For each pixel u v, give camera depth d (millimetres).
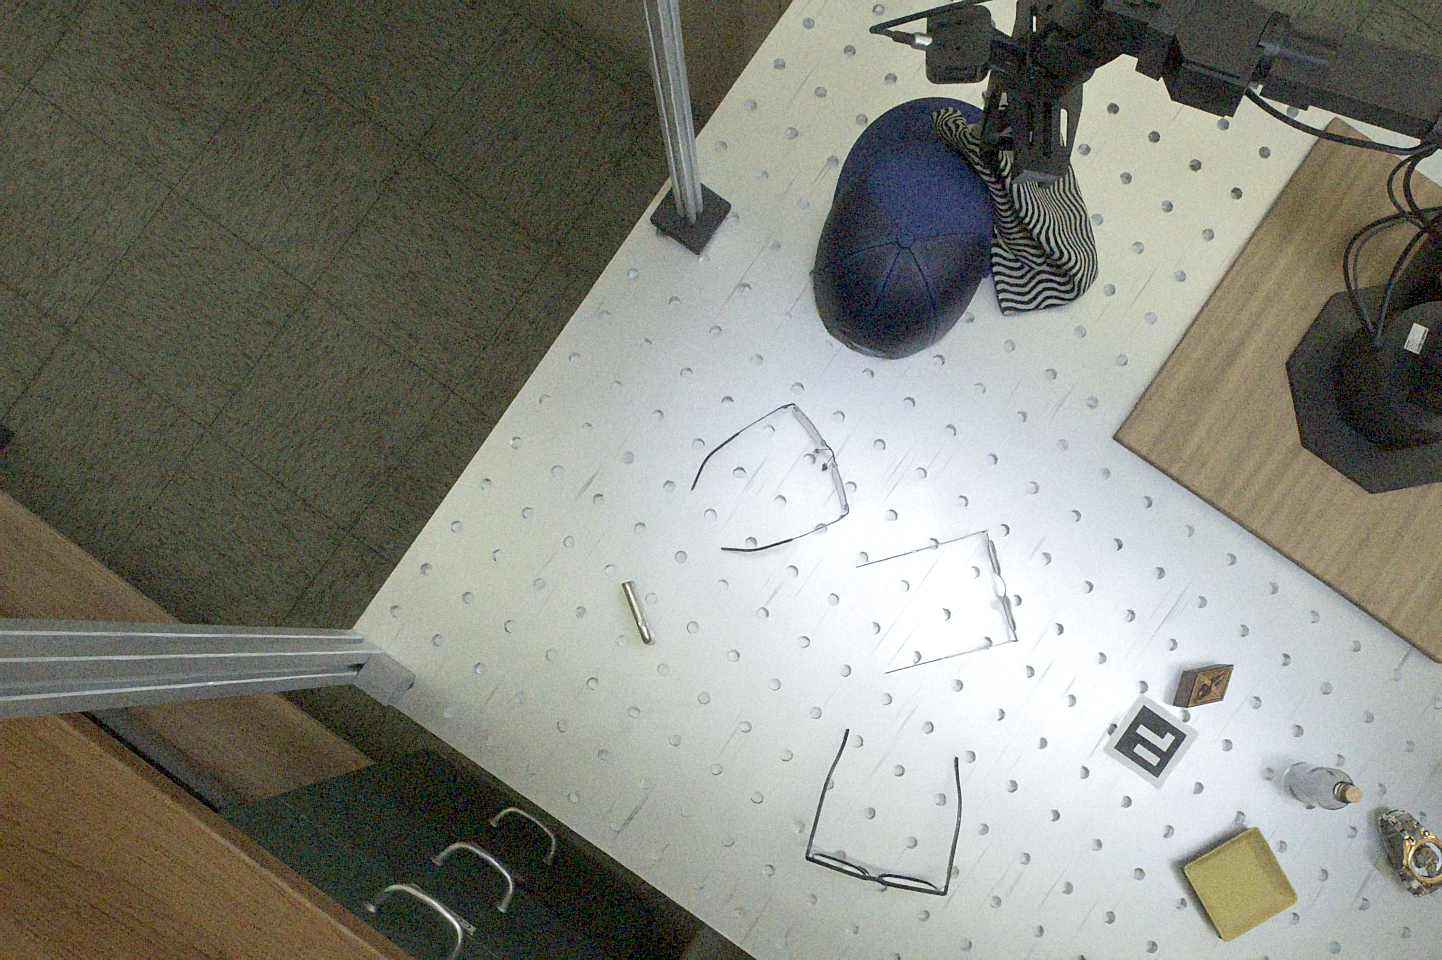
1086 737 1091
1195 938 1087
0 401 1893
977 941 1087
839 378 1099
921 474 1109
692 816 1090
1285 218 1089
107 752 985
